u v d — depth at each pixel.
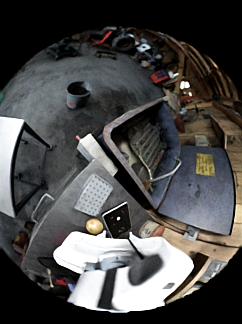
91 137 0.227
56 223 0.139
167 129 0.681
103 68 0.828
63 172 0.831
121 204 0.244
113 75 1.012
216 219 0.153
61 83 0.529
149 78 1.868
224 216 0.118
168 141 0.780
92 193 0.179
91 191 0.177
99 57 0.617
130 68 1.264
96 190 0.185
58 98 0.607
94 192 0.182
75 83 0.502
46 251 0.091
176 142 0.714
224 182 0.217
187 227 0.298
